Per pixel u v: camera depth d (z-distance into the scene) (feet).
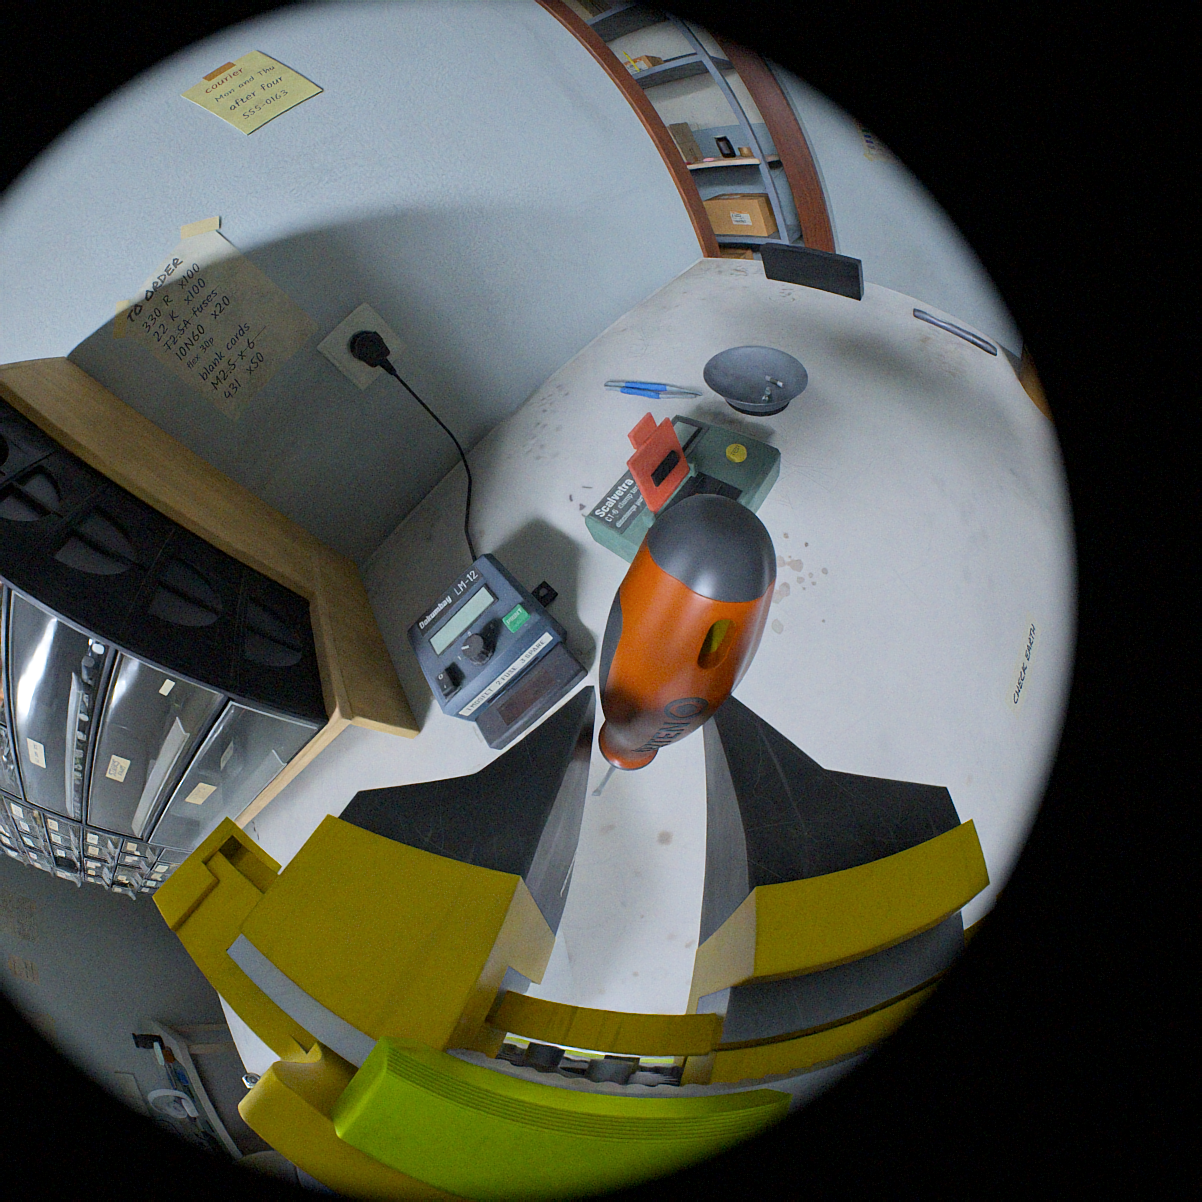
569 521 0.993
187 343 0.797
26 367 0.325
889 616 0.364
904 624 0.333
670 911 0.412
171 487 0.780
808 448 0.594
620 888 0.492
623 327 1.300
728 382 0.785
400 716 0.947
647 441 0.591
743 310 0.887
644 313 1.260
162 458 0.820
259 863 0.190
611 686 0.185
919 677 0.278
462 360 1.310
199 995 1.870
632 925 0.435
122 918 1.998
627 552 0.745
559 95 0.469
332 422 1.248
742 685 0.540
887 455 0.421
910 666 0.300
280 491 1.309
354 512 1.520
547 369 1.482
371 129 0.508
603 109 0.530
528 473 1.202
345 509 1.492
